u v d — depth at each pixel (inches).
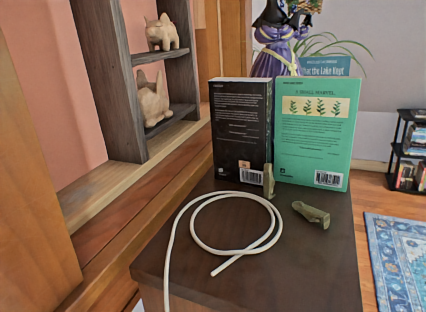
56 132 19.10
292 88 16.61
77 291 12.62
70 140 20.23
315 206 16.41
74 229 16.46
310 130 17.04
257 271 12.40
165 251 13.97
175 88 31.48
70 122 20.10
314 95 16.18
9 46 15.84
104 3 17.97
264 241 14.09
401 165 86.42
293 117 17.23
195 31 37.07
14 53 16.11
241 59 36.09
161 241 14.67
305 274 12.04
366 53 68.52
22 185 10.01
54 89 18.67
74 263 12.52
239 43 35.30
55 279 11.65
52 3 18.02
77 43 20.06
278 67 19.72
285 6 59.88
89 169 22.16
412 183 91.26
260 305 10.87
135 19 25.77
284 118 17.52
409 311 53.27
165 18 24.40
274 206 16.74
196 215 16.52
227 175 19.61
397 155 85.29
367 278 60.85
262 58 20.30
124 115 21.17
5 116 9.28
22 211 10.09
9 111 9.38
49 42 18.05
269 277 12.05
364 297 56.79
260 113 16.72
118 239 15.67
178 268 12.90
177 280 12.27
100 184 20.05
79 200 18.21
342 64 24.77
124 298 16.37
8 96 9.31
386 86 79.92
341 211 15.79
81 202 18.01
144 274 12.88
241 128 17.71
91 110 21.84
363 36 63.35
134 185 21.17
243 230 14.98
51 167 18.96
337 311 10.40
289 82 16.56
